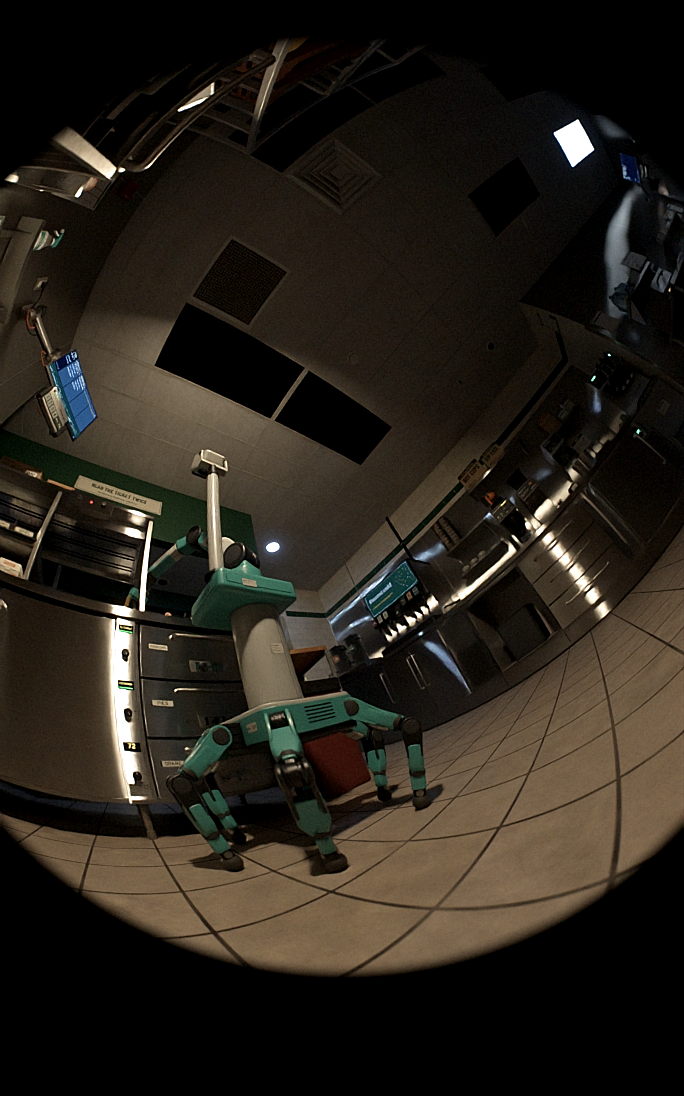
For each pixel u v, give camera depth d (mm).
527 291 2280
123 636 791
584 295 1712
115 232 850
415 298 2132
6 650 369
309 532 3778
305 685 1232
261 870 224
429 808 406
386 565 3978
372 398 2759
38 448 1546
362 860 240
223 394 2191
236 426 2448
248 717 534
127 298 1313
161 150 129
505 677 1793
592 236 1478
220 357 1967
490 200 1420
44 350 752
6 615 437
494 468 2871
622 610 1058
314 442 2878
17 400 831
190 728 707
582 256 1659
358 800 681
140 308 1419
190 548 1236
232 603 815
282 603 910
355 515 3877
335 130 806
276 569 4064
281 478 3035
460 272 2015
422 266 1913
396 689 2417
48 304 697
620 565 1339
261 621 812
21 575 601
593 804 111
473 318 2419
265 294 1751
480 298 2263
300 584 4554
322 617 4485
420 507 3824
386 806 529
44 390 717
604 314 1548
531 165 995
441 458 3727
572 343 2169
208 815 302
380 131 845
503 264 1999
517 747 517
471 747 800
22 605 518
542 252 1901
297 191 1203
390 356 2492
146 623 918
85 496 1065
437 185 1308
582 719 389
